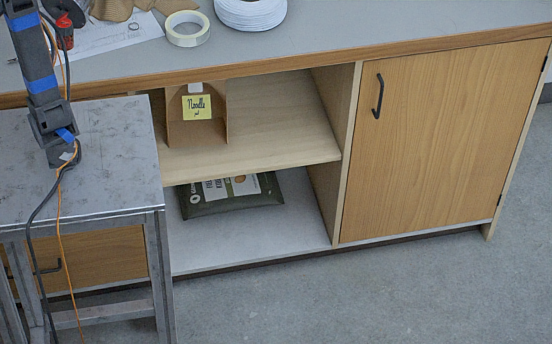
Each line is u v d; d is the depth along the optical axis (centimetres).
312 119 255.0
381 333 268.8
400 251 288.6
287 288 277.9
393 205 266.5
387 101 233.1
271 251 272.1
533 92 243.8
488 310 275.4
